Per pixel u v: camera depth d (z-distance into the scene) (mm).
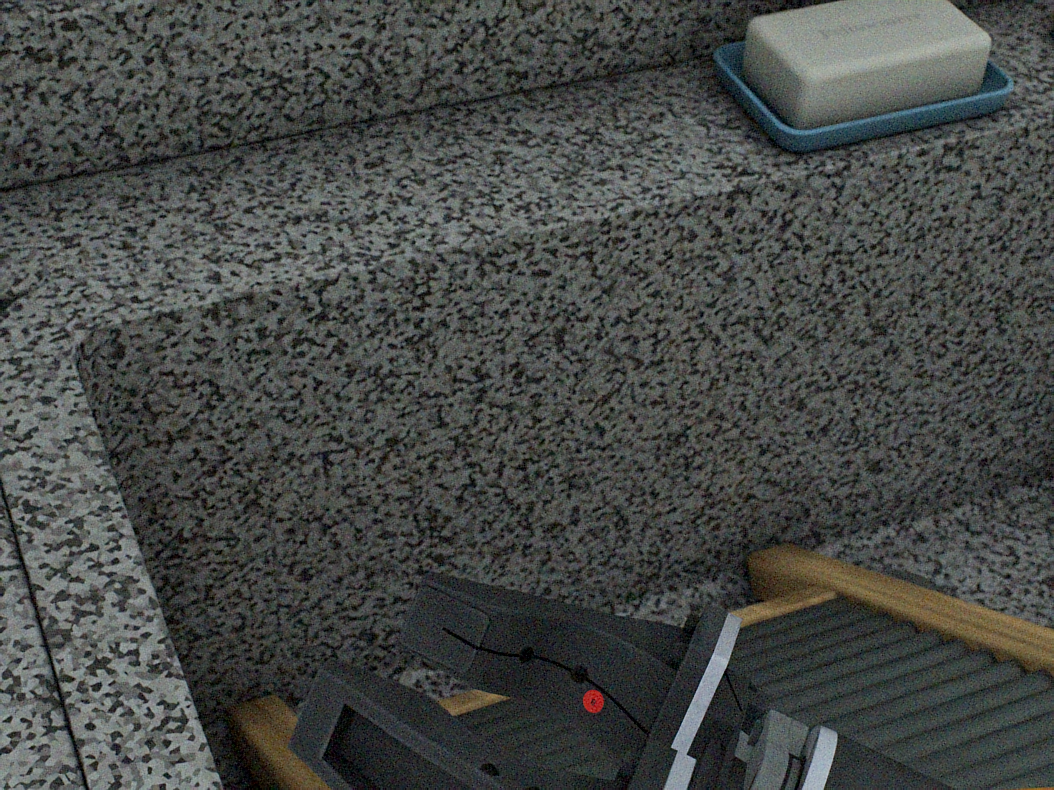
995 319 985
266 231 806
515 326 846
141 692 607
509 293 832
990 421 1038
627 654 438
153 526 828
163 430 797
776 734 386
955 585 1029
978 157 905
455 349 839
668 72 926
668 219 845
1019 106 917
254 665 909
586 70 909
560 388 882
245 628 891
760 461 976
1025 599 1024
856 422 989
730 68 920
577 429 903
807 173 864
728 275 883
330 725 353
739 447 962
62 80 795
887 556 1044
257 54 827
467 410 865
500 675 437
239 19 812
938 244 931
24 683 607
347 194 831
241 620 887
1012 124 904
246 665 907
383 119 880
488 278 822
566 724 807
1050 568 1043
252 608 885
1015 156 916
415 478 878
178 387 787
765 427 961
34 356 734
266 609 889
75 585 641
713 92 913
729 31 931
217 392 797
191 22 803
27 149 809
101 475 684
